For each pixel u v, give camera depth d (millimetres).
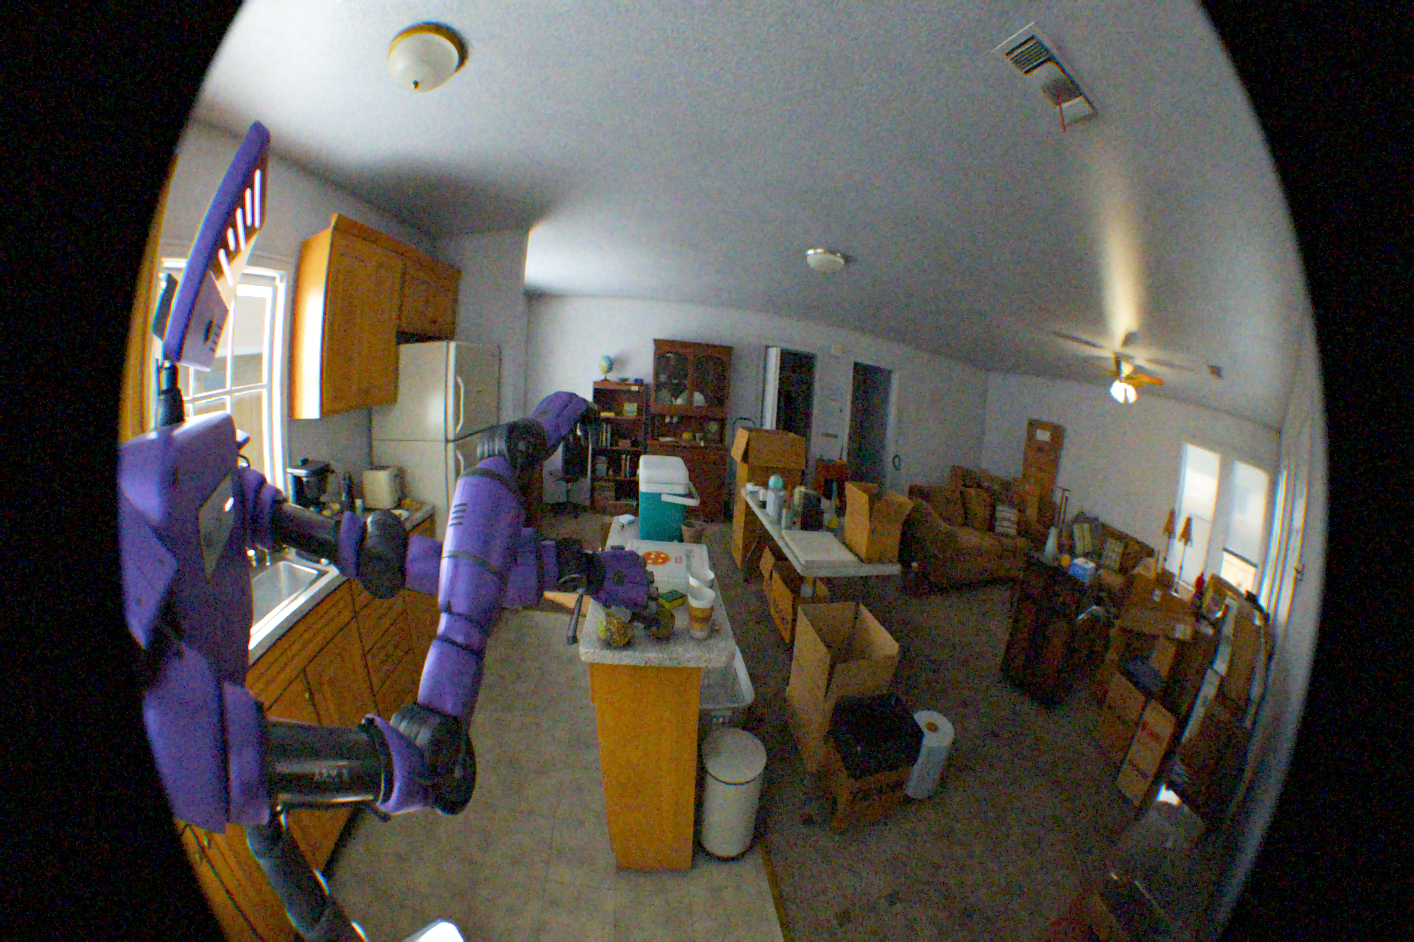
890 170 1509
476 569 529
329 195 1052
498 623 2766
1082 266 1481
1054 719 1987
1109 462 3788
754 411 6012
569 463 5051
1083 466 4328
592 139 1510
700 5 776
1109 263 1261
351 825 885
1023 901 948
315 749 195
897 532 2473
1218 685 647
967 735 2056
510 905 1004
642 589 1065
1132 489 3330
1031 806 1412
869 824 1577
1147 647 1577
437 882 933
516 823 1362
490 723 1858
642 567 1094
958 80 810
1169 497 2627
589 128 1416
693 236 2884
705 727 2004
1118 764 1342
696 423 5865
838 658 2348
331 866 648
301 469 980
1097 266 1372
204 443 141
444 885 939
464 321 2562
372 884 734
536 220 2442
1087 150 719
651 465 1935
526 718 1983
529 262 3493
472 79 904
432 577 660
